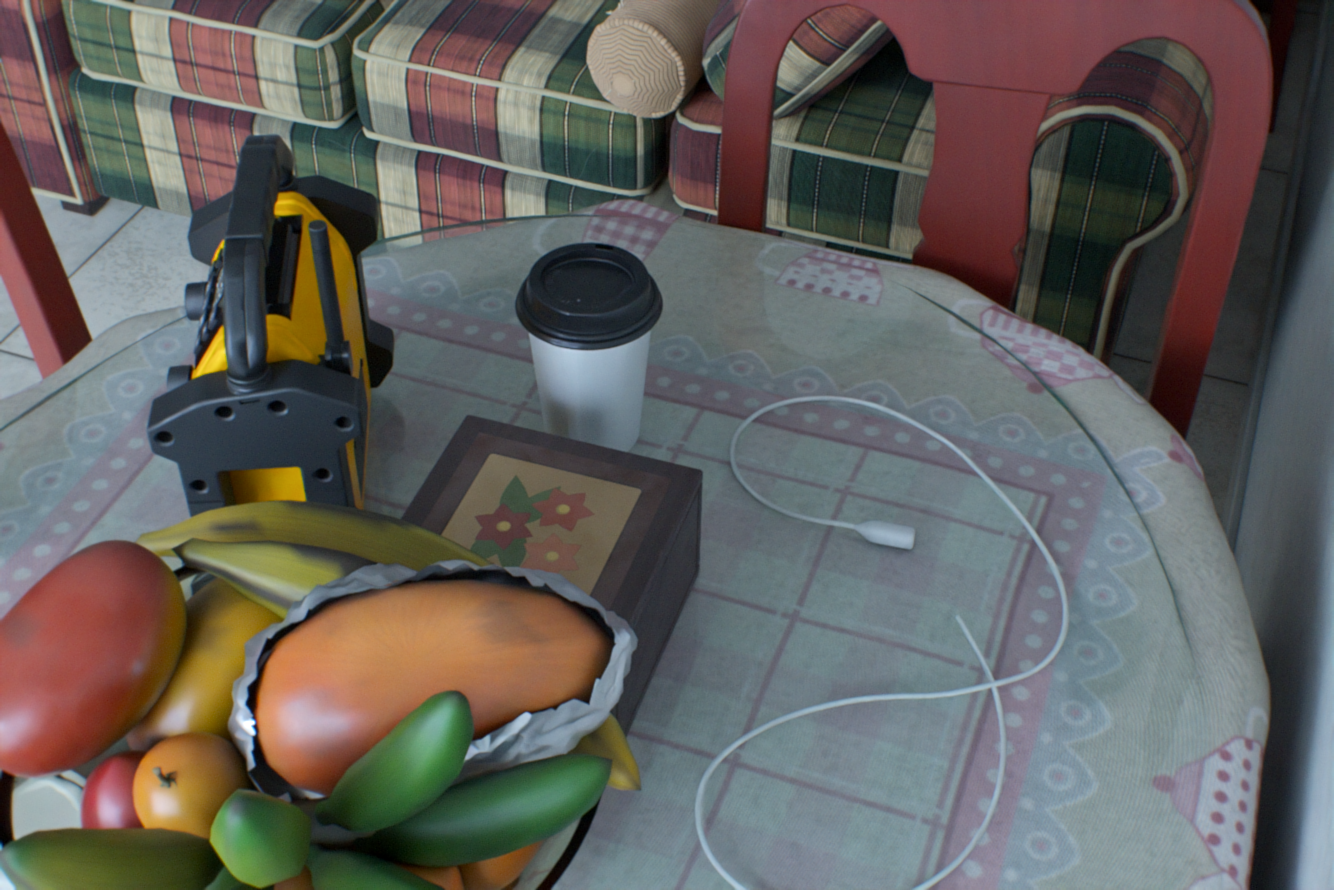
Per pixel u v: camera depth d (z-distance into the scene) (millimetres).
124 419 1202
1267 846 1119
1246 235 2679
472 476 1025
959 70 1279
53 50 2417
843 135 2083
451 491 1016
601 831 954
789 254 1346
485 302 1304
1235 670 1038
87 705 784
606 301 1087
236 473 1033
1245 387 2409
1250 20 1221
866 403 1210
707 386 1235
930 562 1108
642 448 1186
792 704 1021
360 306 1152
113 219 2681
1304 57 3084
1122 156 1908
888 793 975
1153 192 1923
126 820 796
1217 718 1010
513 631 766
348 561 836
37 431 1192
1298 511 1451
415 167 2323
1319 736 1023
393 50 2234
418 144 2305
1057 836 954
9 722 776
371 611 771
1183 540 1123
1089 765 990
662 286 1321
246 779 784
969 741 1002
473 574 817
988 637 1062
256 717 774
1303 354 1790
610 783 806
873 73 2171
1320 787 971
